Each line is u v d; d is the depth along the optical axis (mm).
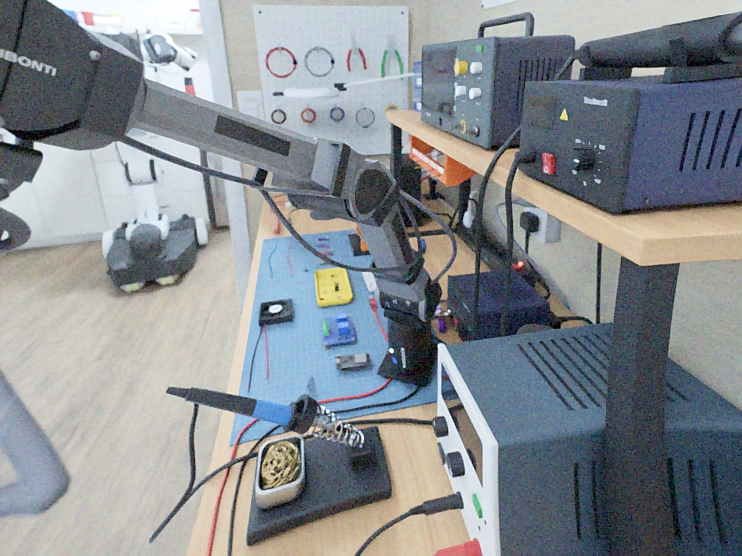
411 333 618
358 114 1510
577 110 360
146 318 2201
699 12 548
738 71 341
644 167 324
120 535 1307
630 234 309
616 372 354
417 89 1050
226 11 1359
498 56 539
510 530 397
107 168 3013
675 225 320
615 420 364
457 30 1252
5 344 2125
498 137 568
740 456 419
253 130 293
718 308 556
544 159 402
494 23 697
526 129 438
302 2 1396
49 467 145
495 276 757
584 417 400
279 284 918
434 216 472
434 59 742
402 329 618
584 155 343
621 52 388
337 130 1510
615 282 706
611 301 719
